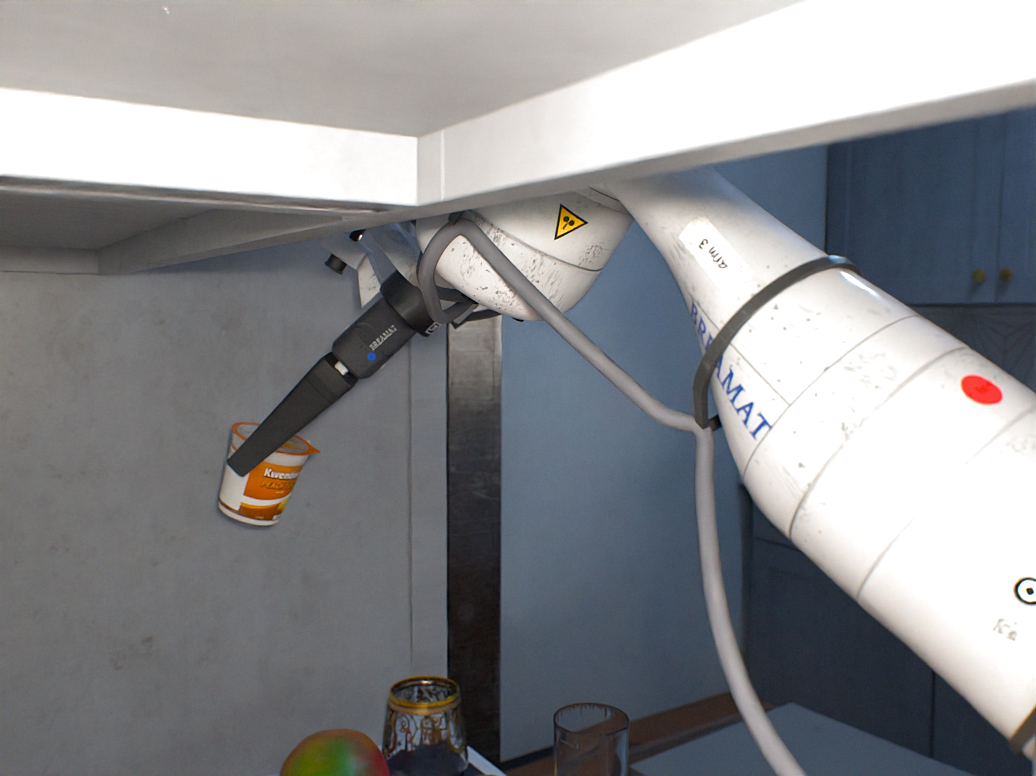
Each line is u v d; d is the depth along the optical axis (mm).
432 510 1034
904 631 300
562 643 2499
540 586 2446
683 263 348
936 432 286
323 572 974
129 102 251
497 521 1144
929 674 2329
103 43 196
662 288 2598
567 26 183
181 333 879
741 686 312
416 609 1033
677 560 2705
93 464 846
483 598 1142
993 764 2205
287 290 931
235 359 908
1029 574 265
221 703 926
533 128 245
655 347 2600
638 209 362
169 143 259
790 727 1606
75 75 223
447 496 1109
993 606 270
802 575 2652
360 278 734
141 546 874
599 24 182
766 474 321
